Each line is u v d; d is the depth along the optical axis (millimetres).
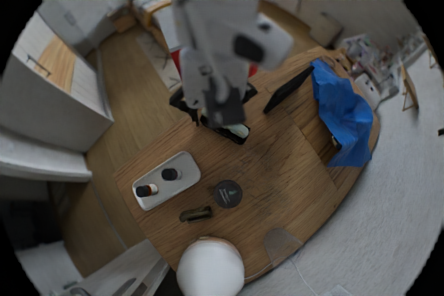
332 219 272
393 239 70
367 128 249
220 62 132
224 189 253
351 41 531
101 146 1187
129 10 1285
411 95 130
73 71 704
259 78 340
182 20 85
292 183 289
